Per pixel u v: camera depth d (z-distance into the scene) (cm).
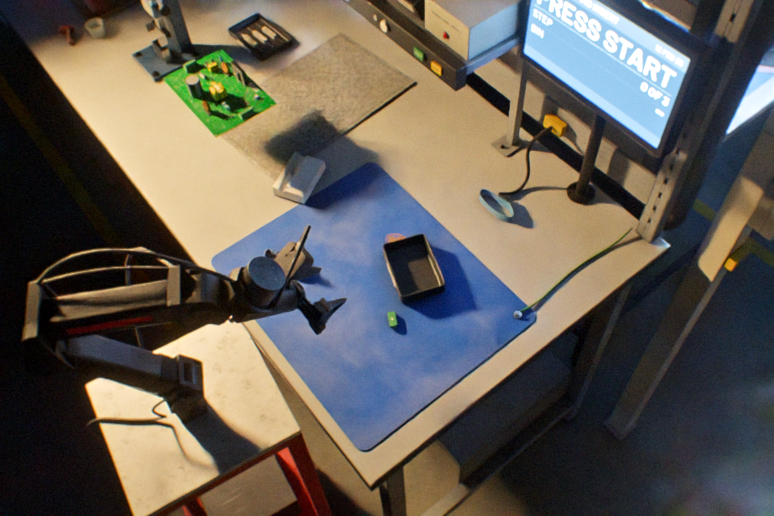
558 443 217.1
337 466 214.7
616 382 227.8
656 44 109.6
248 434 137.1
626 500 207.1
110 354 118.8
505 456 199.0
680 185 135.3
